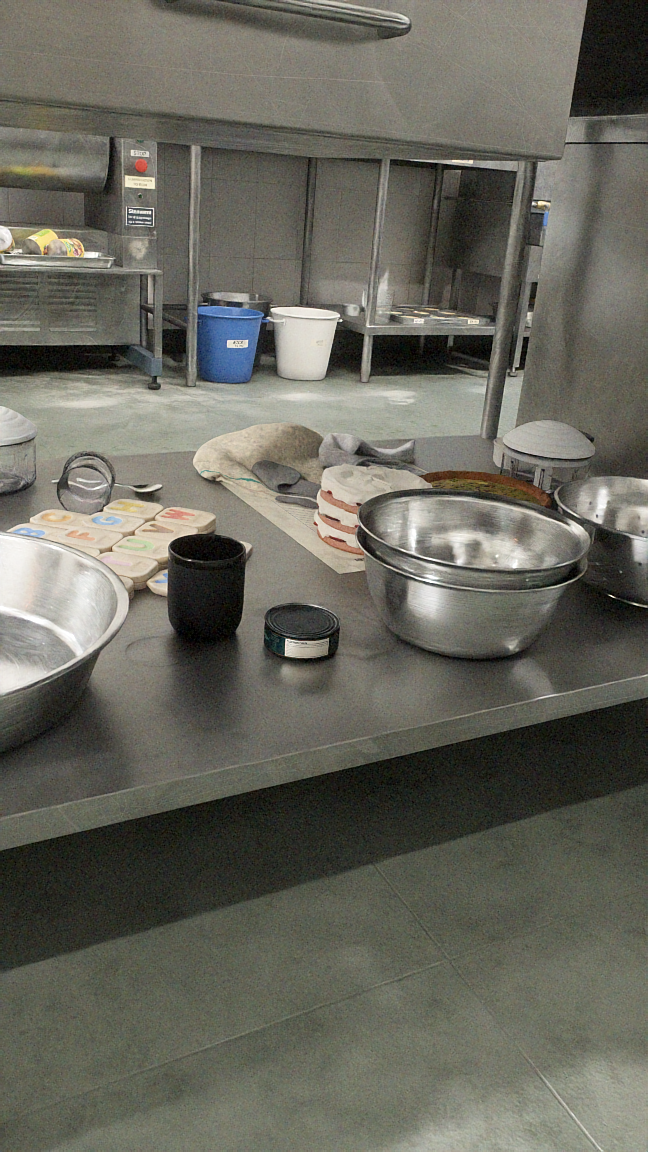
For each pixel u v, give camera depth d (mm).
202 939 912
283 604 1052
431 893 997
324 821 1097
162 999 842
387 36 612
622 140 1688
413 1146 730
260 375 3623
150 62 562
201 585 986
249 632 1054
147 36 556
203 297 3651
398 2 617
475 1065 802
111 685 922
